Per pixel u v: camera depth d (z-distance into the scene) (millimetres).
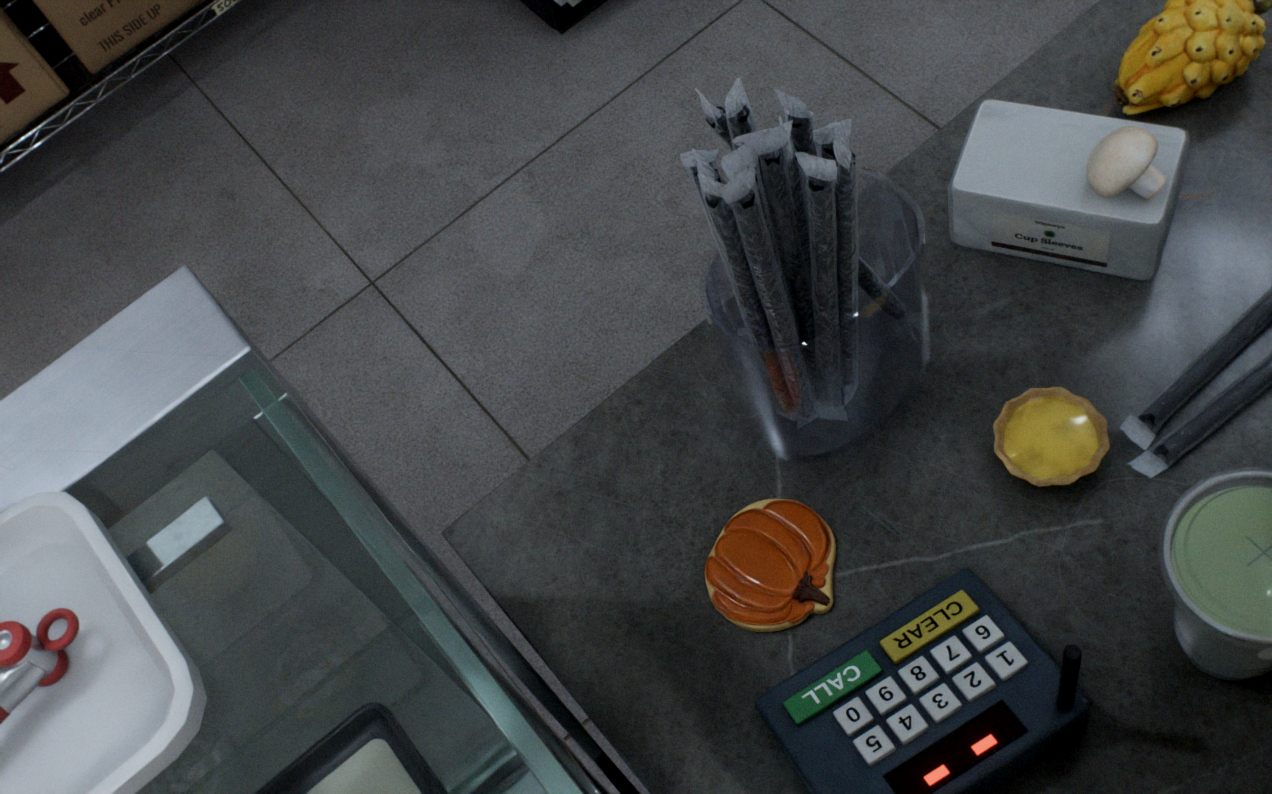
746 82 2301
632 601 913
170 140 2535
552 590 929
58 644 506
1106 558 857
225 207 2424
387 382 2170
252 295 2315
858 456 927
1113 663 826
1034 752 786
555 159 2312
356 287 2274
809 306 850
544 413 2080
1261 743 787
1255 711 796
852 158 730
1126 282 945
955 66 2222
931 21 2277
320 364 2215
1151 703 811
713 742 856
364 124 2447
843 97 2241
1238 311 917
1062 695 756
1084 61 1040
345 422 2151
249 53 2599
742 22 2366
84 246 2454
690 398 976
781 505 912
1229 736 793
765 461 940
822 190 721
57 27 2322
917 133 2175
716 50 2349
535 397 2097
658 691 879
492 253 2246
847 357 882
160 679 509
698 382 981
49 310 2399
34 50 2319
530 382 2111
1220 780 783
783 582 885
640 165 2266
